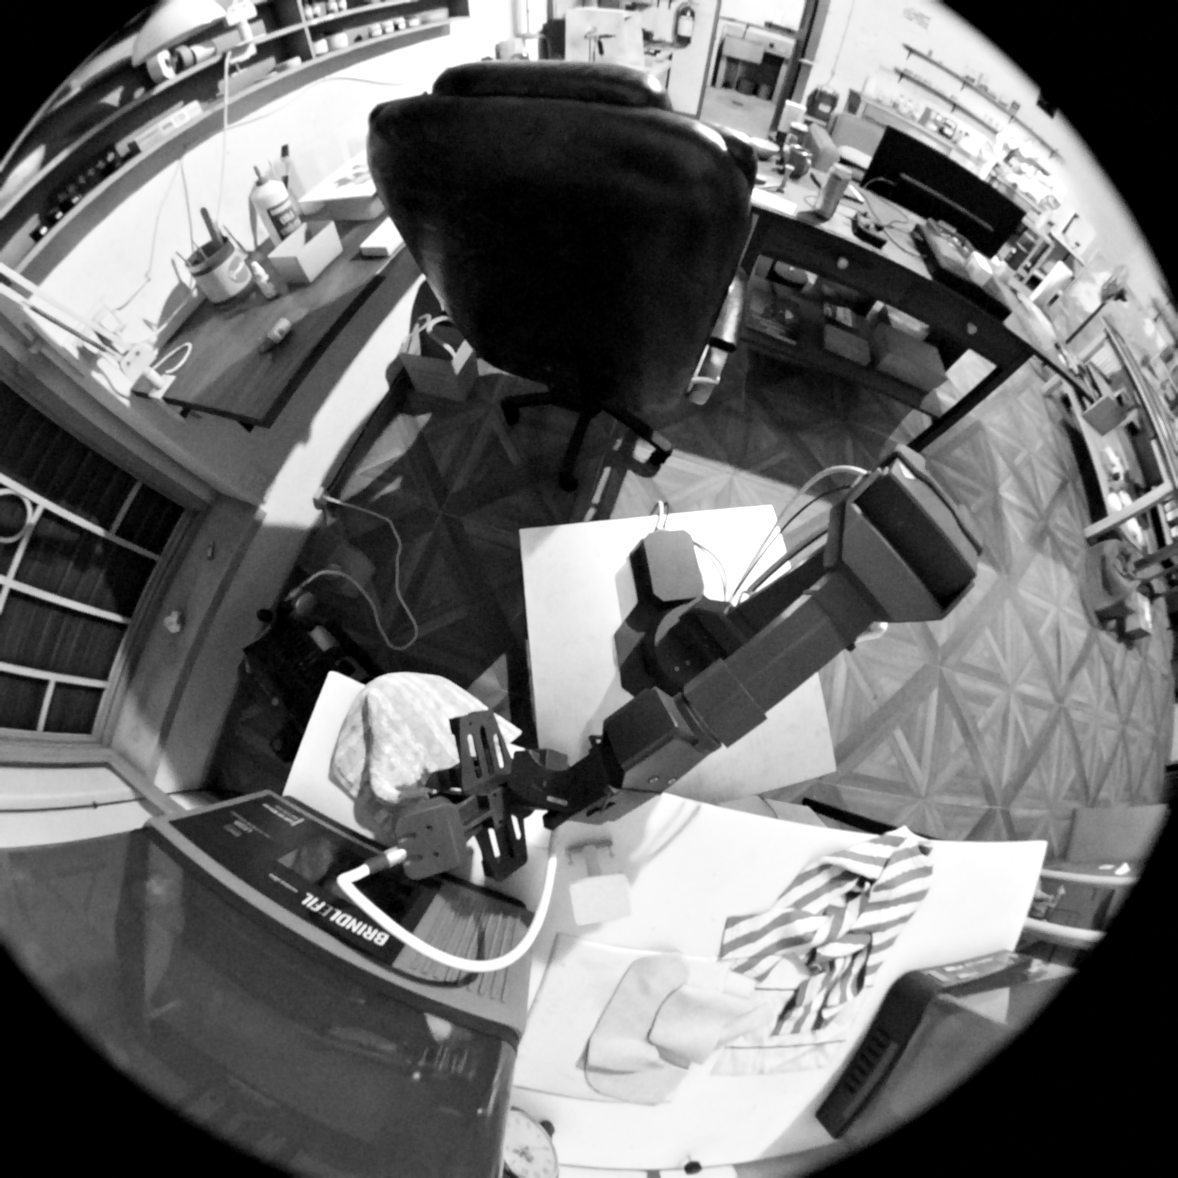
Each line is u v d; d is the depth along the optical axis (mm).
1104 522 1139
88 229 336
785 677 229
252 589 1056
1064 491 1388
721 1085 258
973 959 263
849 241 805
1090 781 843
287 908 208
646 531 679
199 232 552
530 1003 322
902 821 941
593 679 594
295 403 1017
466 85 282
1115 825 524
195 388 536
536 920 217
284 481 1073
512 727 456
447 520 1321
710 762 547
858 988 284
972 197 837
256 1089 114
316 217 725
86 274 376
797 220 822
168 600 896
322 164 738
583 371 780
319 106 622
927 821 930
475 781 316
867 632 251
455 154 340
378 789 377
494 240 460
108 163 276
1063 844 768
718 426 1455
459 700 471
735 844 386
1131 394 883
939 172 841
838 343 1328
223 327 590
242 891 202
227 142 487
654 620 616
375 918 182
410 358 1336
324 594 1232
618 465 1392
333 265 637
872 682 1110
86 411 566
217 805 288
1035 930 280
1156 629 1040
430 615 1208
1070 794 850
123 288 459
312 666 908
